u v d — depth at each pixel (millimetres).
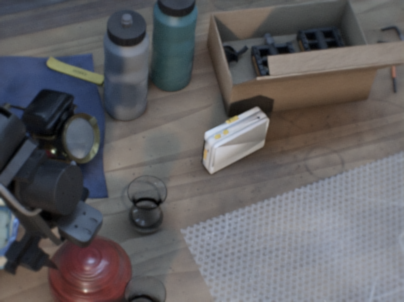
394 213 1585
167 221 1545
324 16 1765
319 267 1517
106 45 1519
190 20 1560
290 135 1661
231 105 1645
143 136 1637
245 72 1727
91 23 1774
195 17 1568
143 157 1612
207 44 1759
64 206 1165
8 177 1146
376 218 1577
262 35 1772
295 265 1516
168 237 1529
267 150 1639
